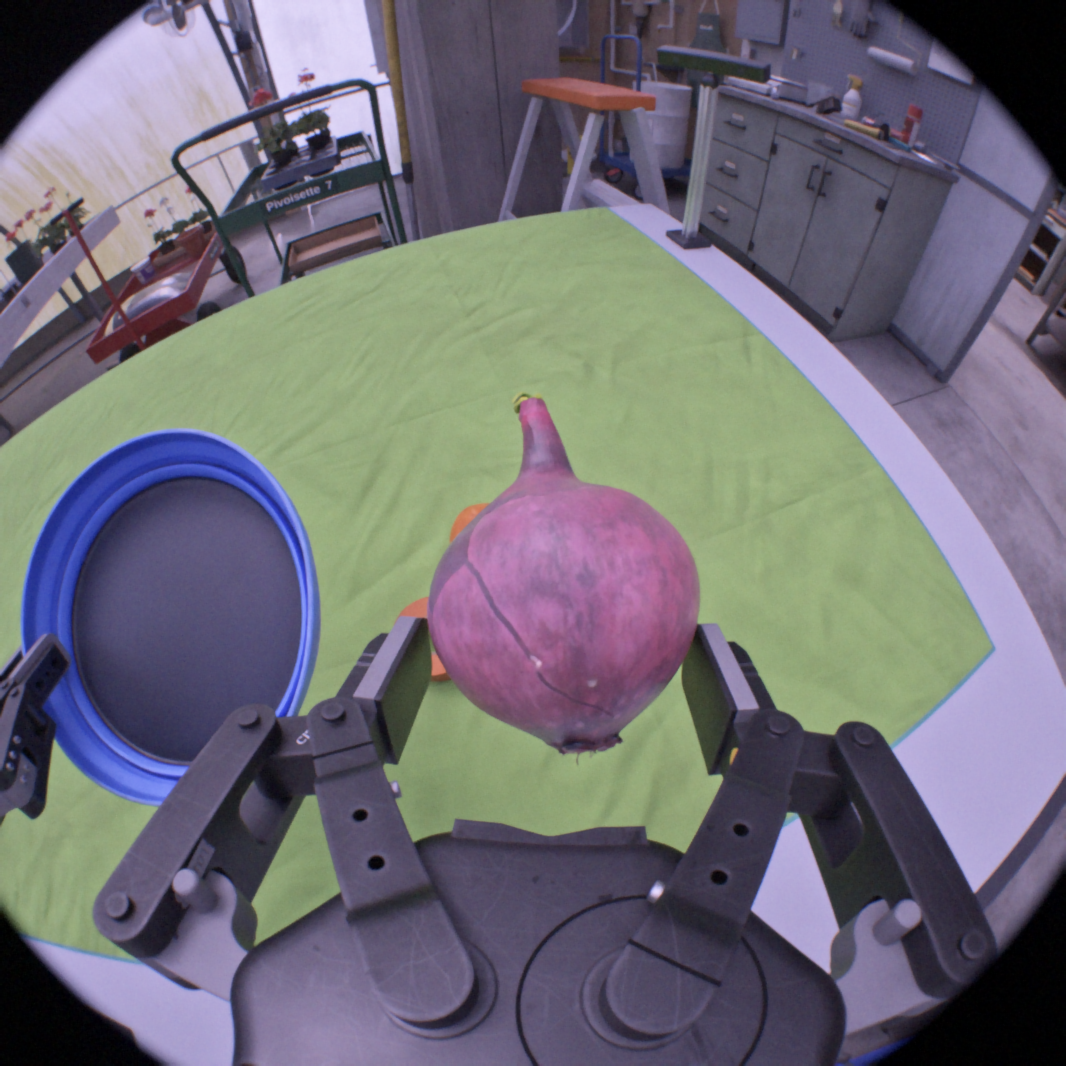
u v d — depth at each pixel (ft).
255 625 0.632
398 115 2.981
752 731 0.249
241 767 0.222
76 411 1.889
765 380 1.519
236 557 0.655
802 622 1.054
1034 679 0.829
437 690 1.045
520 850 0.190
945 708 0.867
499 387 1.555
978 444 4.244
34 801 0.268
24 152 3.630
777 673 0.996
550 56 2.565
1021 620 0.938
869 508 1.211
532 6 2.120
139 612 0.592
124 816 0.845
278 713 0.576
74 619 0.568
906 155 2.779
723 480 1.298
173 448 0.637
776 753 0.229
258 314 2.049
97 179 5.792
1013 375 5.058
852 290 4.456
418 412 1.521
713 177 5.729
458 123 2.949
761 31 4.033
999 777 0.718
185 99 5.359
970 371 5.043
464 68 2.518
